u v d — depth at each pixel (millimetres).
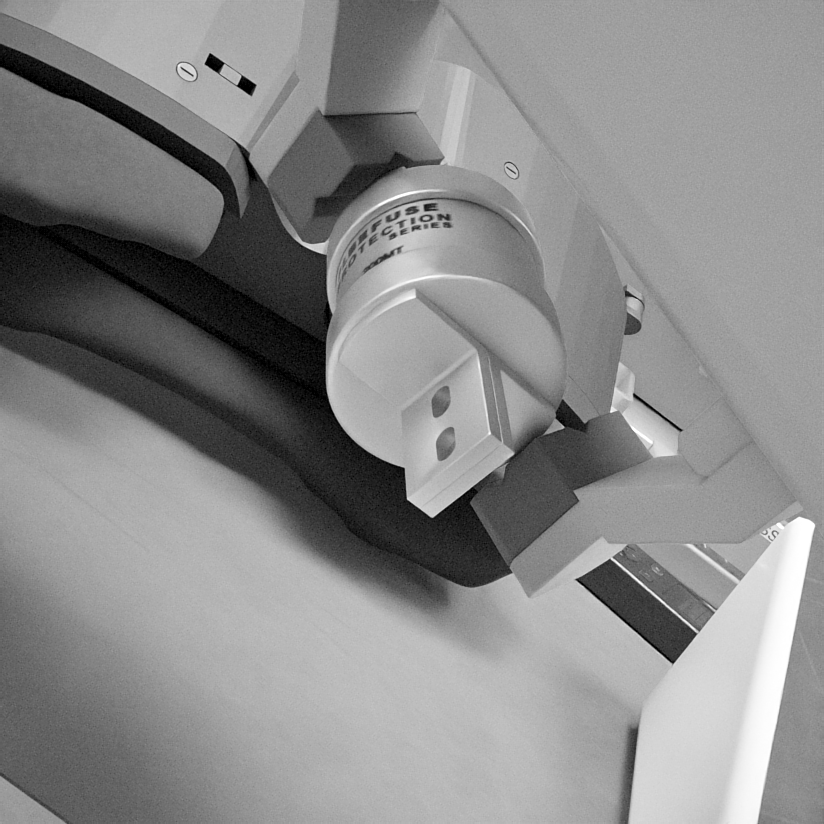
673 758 277
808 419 138
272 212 289
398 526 319
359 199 184
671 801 257
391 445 173
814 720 261
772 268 138
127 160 258
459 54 822
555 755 296
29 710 190
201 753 209
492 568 324
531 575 174
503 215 183
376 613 298
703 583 506
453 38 821
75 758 188
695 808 240
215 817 197
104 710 202
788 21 134
